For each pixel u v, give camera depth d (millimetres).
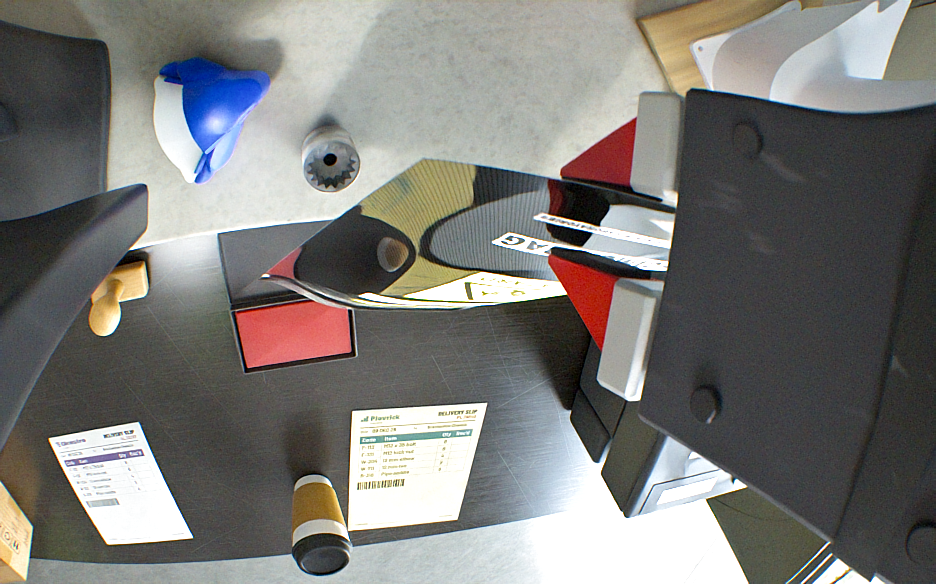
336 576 2475
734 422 85
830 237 63
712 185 83
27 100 220
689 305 92
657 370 100
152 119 276
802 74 267
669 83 348
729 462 87
